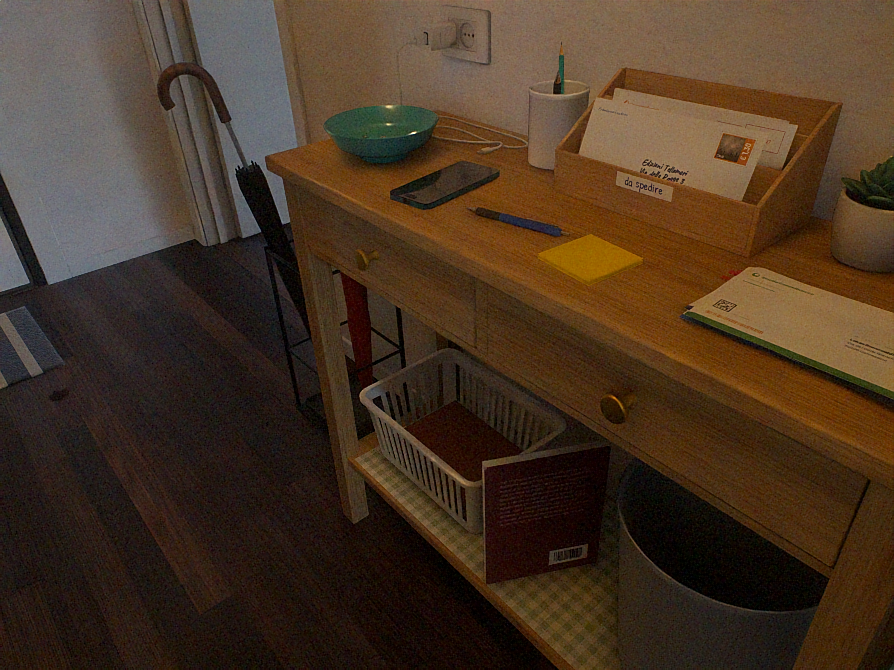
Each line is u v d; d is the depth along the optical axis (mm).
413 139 944
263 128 2559
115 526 1477
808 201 733
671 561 1033
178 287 2379
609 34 903
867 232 637
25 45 2124
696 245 725
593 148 831
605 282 666
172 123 2387
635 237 747
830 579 543
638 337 584
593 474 1000
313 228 1044
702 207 713
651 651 853
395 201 865
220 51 2345
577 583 1086
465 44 1113
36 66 2163
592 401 688
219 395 1850
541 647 1004
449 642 1216
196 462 1633
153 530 1463
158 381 1916
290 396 1832
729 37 784
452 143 1052
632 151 793
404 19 1215
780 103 729
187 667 1200
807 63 731
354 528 1441
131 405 1830
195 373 1941
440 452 1284
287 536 1432
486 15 1048
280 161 1014
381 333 1770
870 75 691
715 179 722
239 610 1289
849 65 702
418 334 1618
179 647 1232
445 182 889
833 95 724
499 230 778
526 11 996
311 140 1661
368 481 1305
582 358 674
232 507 1507
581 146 844
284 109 2586
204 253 2600
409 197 850
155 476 1600
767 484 558
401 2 1204
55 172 2314
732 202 684
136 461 1646
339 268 1031
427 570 1345
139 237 2581
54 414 1813
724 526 981
